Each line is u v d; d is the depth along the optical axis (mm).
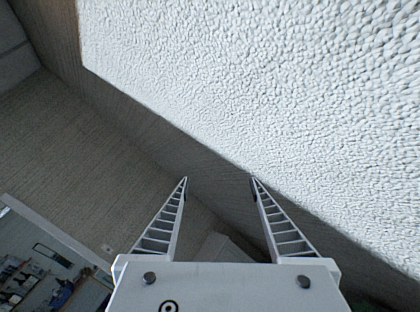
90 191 1530
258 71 511
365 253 864
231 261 1603
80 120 1554
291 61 447
